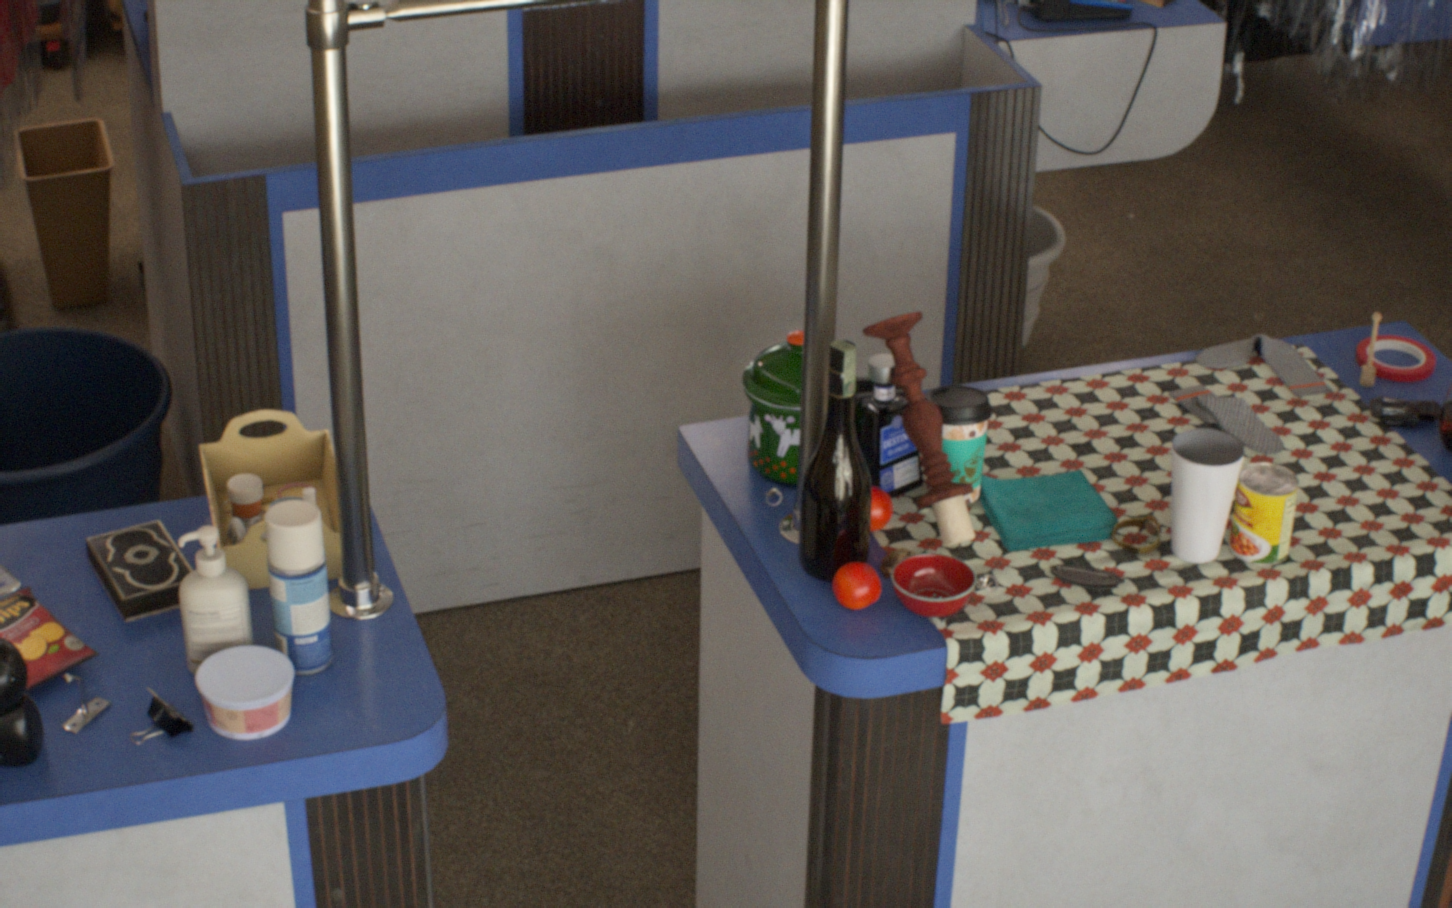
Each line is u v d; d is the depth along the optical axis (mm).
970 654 2976
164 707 2784
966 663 2981
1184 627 3060
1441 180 6397
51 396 4766
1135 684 3083
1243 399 3443
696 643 4574
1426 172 6437
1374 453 3360
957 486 3112
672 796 4195
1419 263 5971
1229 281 5858
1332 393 3500
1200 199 6243
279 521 2805
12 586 2987
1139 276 5867
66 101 6673
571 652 4543
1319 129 6653
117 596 2974
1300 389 3499
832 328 3022
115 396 4731
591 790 4204
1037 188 6271
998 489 3245
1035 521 3178
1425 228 6142
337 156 2713
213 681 2783
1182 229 6091
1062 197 6229
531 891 3980
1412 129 6680
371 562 2986
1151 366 3556
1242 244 6030
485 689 4441
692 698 4431
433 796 4180
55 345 4725
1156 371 3543
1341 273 5911
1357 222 6158
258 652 2834
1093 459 3334
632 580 4745
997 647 2984
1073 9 4864
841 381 2961
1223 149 6514
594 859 4051
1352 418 3441
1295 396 3491
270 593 2858
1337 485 3288
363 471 2919
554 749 4298
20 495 4303
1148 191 6274
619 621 4629
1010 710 3038
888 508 3155
